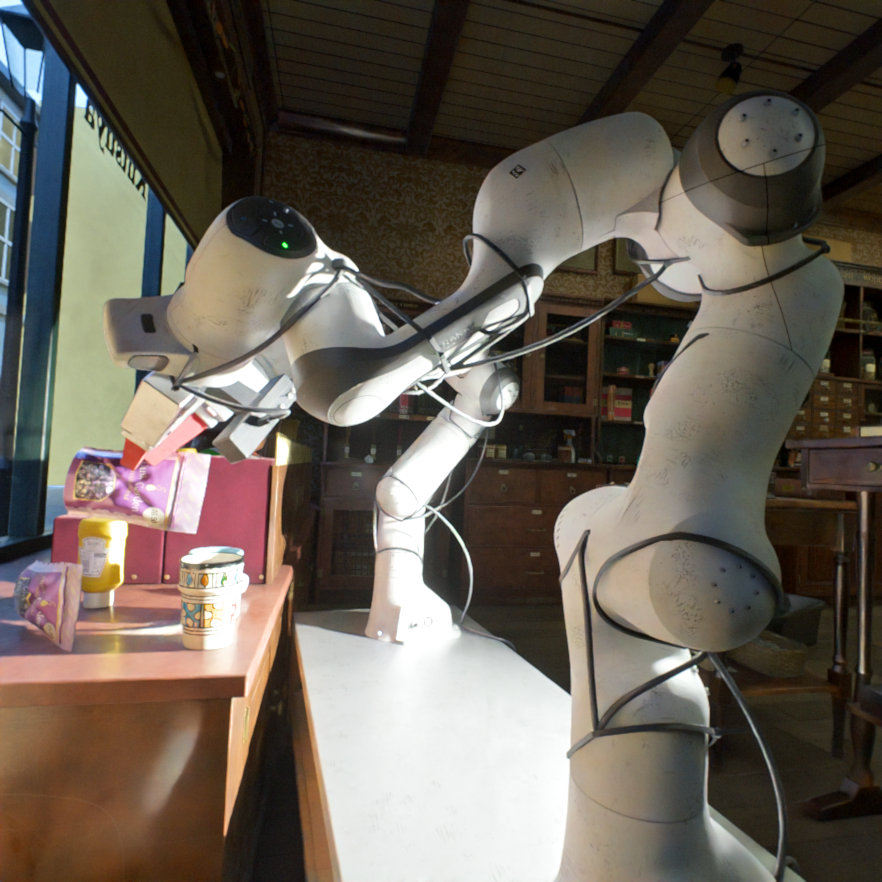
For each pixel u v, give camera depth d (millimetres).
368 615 1360
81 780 608
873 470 1144
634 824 396
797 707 1879
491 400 1119
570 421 3589
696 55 2649
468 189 3510
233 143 2964
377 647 1130
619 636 457
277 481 1088
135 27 1671
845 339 3936
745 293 436
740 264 442
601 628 460
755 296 430
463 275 3489
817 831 1219
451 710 856
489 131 3324
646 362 3726
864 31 2460
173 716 629
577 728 439
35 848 597
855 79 2597
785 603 340
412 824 582
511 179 475
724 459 392
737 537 337
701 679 1544
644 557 352
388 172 3404
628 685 418
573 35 2560
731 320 433
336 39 2651
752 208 402
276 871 1029
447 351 494
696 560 332
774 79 2785
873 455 1167
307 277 462
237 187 2962
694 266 492
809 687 1523
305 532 1866
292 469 1441
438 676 990
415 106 2956
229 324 454
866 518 1314
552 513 3123
